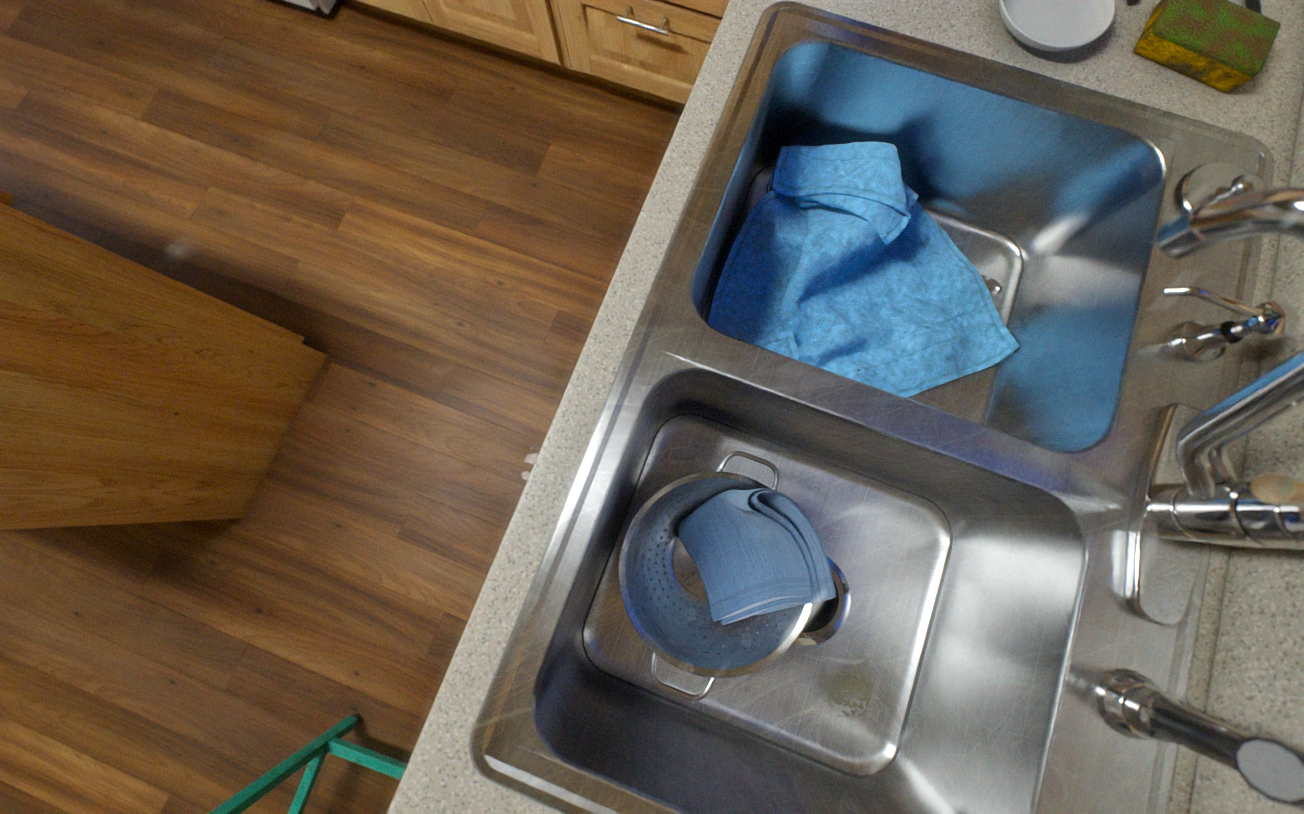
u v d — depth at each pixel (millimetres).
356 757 1108
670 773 436
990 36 525
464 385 1403
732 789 449
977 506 550
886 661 586
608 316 471
